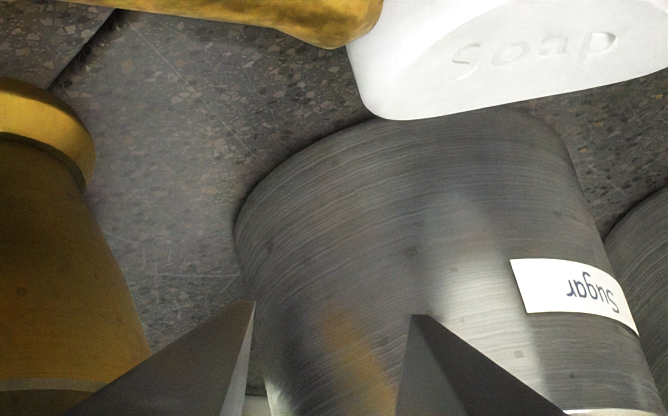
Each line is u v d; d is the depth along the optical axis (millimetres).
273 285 454
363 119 455
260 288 462
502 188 443
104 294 371
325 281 437
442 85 395
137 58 402
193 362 115
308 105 441
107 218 468
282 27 365
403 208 436
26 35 382
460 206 436
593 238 461
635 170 526
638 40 399
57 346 346
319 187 450
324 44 371
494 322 416
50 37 385
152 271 504
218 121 437
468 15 374
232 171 462
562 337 419
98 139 430
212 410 107
